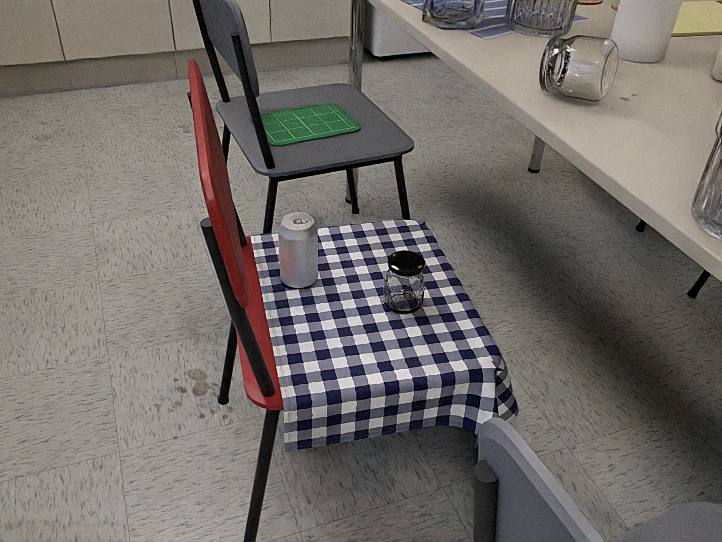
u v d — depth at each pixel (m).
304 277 1.151
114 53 2.809
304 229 1.100
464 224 2.179
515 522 0.522
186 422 1.501
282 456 1.439
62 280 1.878
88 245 2.013
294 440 1.012
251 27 2.948
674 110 1.120
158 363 1.641
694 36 1.432
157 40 2.840
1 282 1.862
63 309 1.783
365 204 2.253
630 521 1.346
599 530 1.328
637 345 1.755
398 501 1.363
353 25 1.899
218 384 1.594
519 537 0.526
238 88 2.978
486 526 0.565
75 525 1.295
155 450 1.439
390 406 1.018
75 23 2.692
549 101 1.130
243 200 2.245
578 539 0.427
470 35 1.383
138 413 1.517
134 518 1.311
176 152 2.491
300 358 1.039
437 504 1.361
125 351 1.669
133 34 2.793
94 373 1.607
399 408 1.026
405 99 2.951
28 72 2.795
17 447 1.432
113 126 2.640
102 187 2.277
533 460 0.466
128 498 1.345
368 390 0.994
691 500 1.390
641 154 0.989
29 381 1.580
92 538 1.275
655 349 1.746
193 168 2.402
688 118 1.096
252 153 1.559
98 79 2.910
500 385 1.100
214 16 1.485
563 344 1.748
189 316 1.780
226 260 0.798
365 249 1.273
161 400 1.549
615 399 1.603
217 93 2.927
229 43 1.430
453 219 2.201
